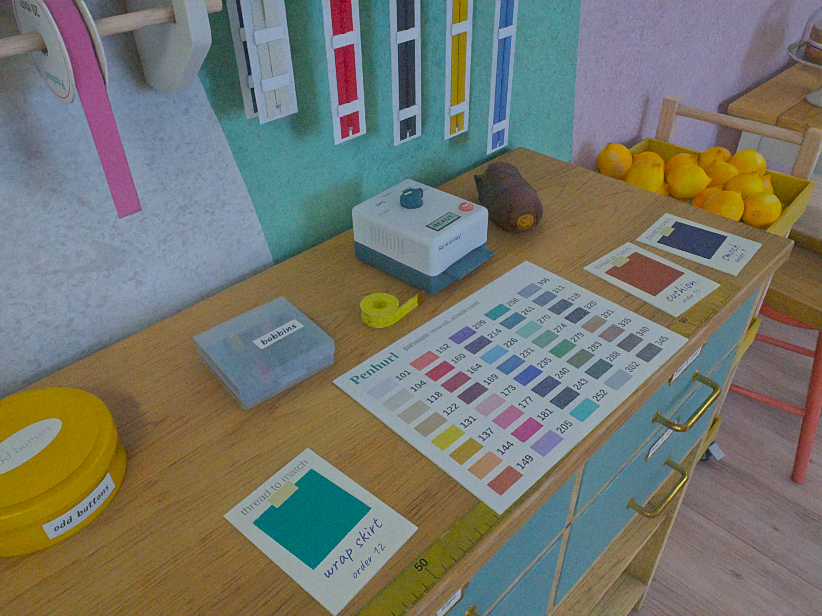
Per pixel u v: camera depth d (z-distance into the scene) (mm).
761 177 1188
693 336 677
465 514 511
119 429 590
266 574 474
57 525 490
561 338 675
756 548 1471
